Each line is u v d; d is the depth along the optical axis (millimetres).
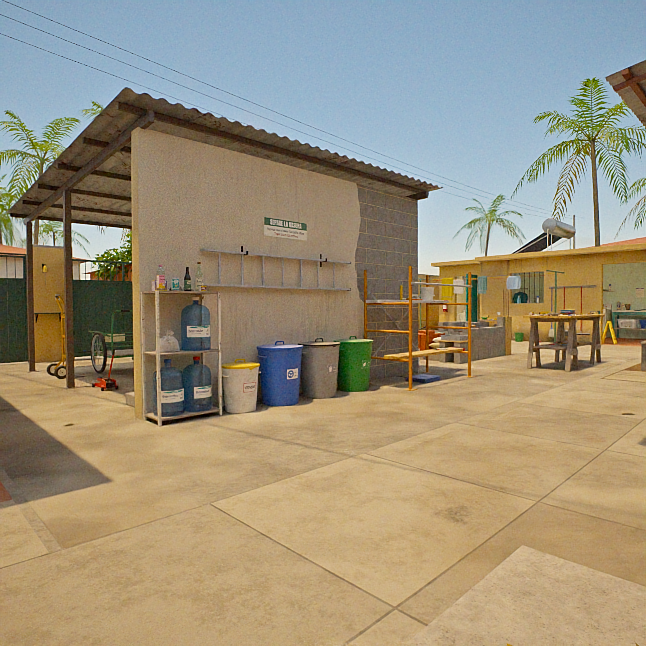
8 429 3844
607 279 14839
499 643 1351
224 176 4756
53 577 1702
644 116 3584
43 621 1450
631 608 1487
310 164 5837
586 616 1458
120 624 1448
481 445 3376
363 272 6281
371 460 3073
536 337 7721
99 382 6372
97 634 1398
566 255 12605
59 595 1592
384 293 6606
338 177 6367
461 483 2648
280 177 5261
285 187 5314
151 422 4120
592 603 1523
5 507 2310
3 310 8391
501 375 6818
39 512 2261
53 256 8934
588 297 12234
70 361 5883
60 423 4066
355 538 2023
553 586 1630
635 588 1596
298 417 4303
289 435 3694
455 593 1613
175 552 1903
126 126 4464
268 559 1853
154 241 4257
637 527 2059
